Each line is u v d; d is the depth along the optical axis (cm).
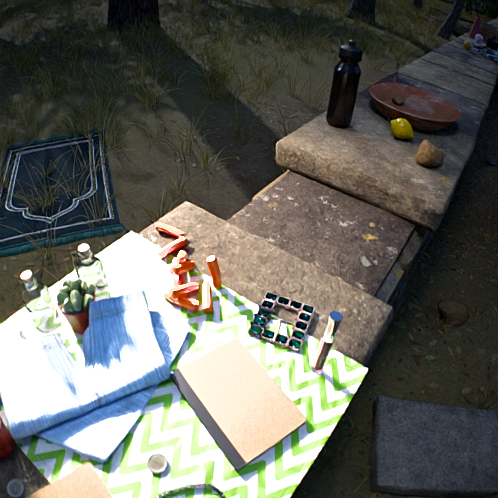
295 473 40.7
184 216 73.2
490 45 270.4
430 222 84.7
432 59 191.1
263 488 39.4
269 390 47.6
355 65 94.9
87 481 37.5
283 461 41.7
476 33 293.3
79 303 48.1
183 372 48.7
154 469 39.8
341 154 95.1
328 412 46.4
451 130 115.0
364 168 90.9
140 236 68.2
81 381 45.4
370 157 95.3
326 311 58.5
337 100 101.1
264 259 65.9
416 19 814.9
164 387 47.8
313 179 99.0
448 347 141.3
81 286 50.1
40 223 181.1
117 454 40.9
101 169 218.9
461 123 121.1
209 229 70.8
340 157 93.9
